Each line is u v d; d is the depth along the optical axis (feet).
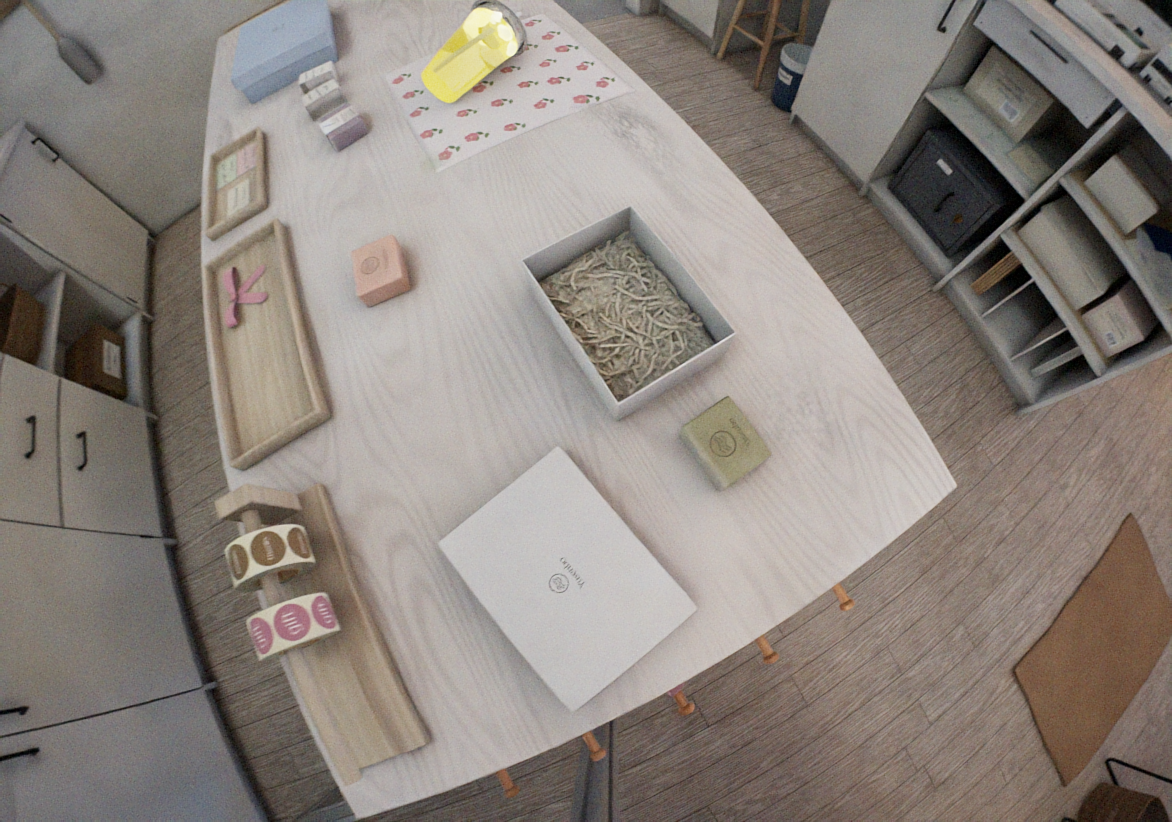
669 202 1.596
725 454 1.221
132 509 3.223
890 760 3.139
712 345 1.371
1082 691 3.135
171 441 4.053
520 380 1.386
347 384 1.385
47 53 2.205
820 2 5.217
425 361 1.407
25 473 2.133
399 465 1.305
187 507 3.831
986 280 4.060
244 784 2.924
